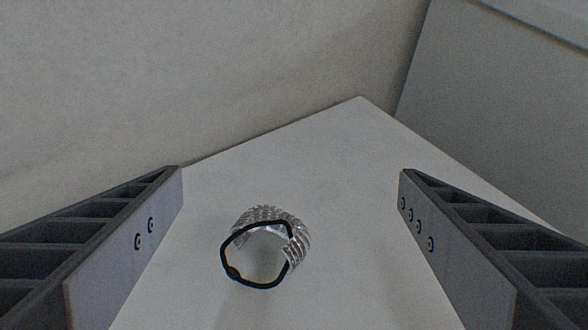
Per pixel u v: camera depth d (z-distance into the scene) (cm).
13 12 29.7
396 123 54.7
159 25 36.8
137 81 38.5
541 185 55.2
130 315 33.6
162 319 33.6
